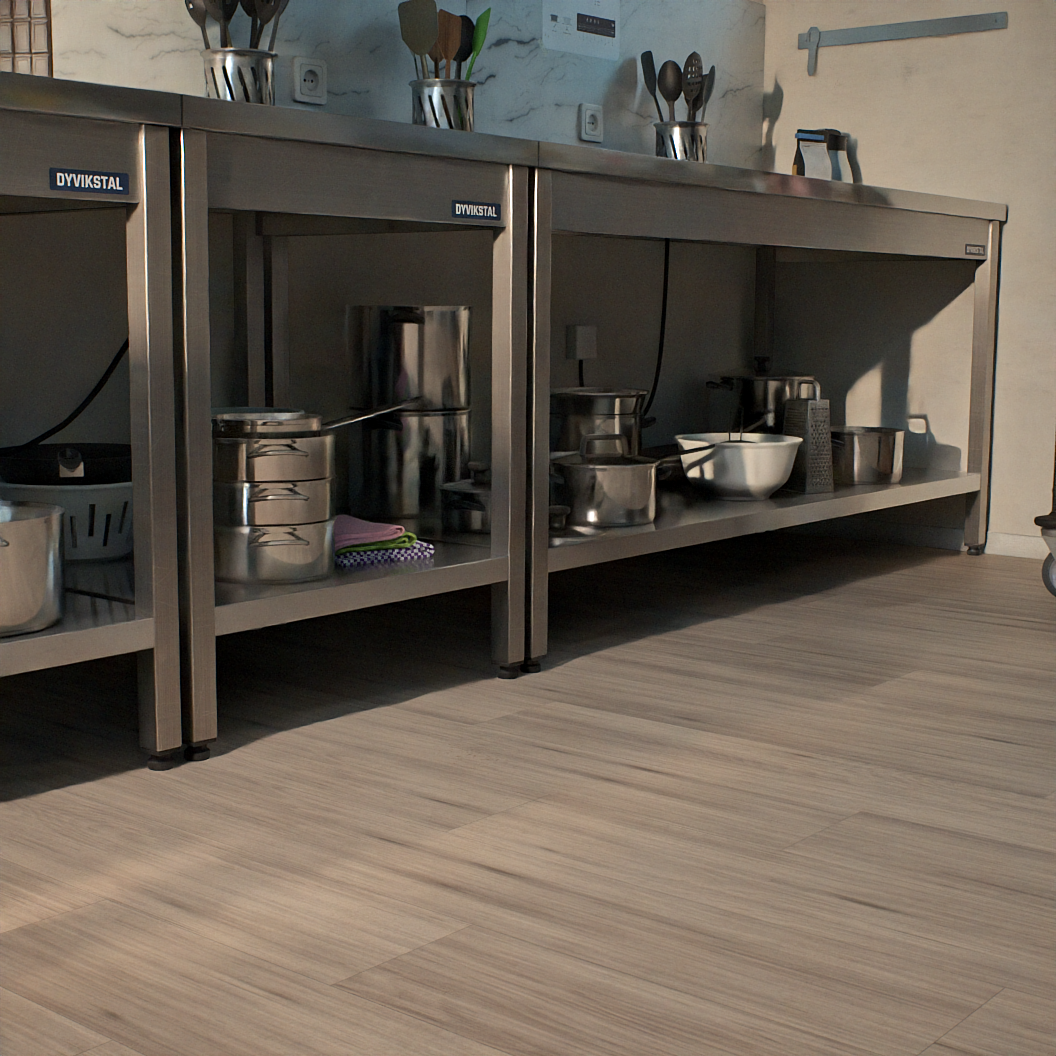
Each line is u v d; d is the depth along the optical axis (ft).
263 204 7.086
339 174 7.417
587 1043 4.389
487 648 9.489
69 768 6.955
